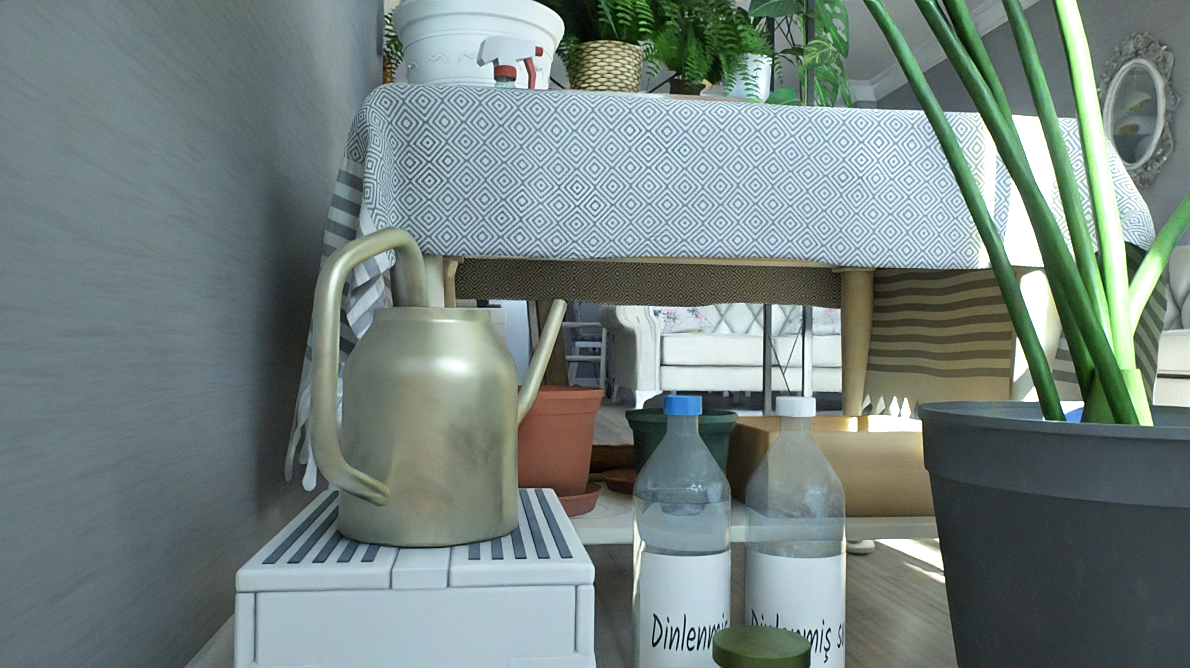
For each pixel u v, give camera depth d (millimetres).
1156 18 4553
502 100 880
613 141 893
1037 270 986
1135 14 4699
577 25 2139
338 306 507
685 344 4936
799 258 916
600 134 891
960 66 690
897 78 7305
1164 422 859
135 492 616
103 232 557
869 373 1495
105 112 558
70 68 509
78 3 518
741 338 4986
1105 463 622
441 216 880
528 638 517
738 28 1987
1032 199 695
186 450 724
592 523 970
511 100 881
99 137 550
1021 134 954
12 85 447
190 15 717
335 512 666
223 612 838
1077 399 1041
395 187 887
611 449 1331
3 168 439
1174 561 612
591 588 523
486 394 576
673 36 2117
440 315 580
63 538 510
